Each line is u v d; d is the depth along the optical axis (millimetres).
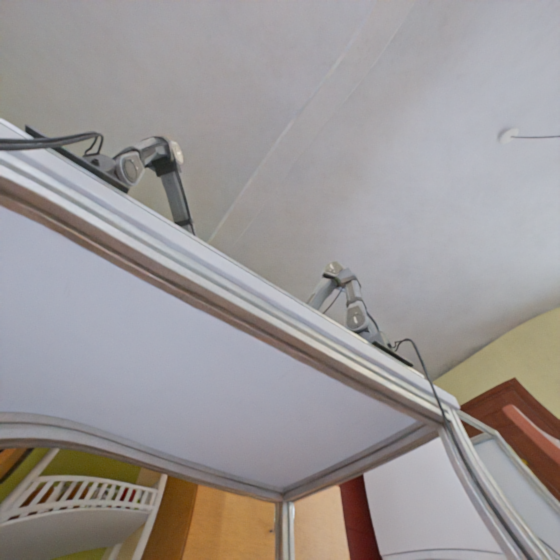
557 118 1982
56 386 642
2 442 674
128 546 1204
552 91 1906
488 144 2026
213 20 1653
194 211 2353
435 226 2419
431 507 1660
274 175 1982
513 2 1705
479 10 1693
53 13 1721
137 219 406
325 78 1728
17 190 335
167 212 2357
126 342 550
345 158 2113
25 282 468
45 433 692
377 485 1983
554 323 2892
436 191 2243
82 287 474
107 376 615
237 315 463
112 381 625
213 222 2408
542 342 2877
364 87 1833
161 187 2237
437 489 1670
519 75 1842
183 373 603
